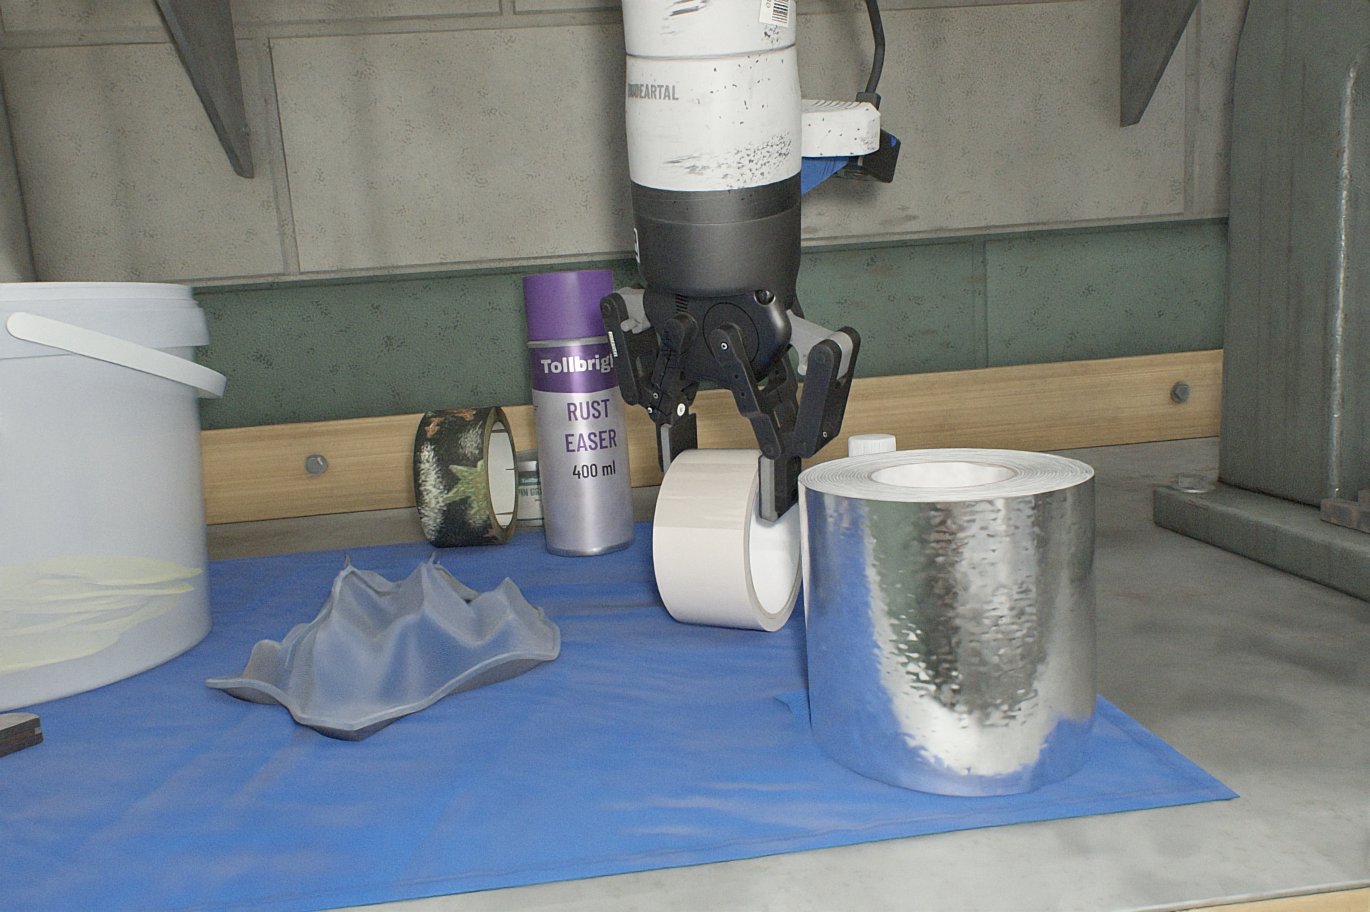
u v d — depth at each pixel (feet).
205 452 2.842
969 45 2.960
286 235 2.857
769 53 1.165
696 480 1.489
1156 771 1.027
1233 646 1.371
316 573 2.165
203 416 2.897
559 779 1.105
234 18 2.748
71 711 1.433
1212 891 0.831
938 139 2.992
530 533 2.417
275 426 2.853
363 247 2.872
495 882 0.910
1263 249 1.836
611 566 2.036
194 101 2.769
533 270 2.938
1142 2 2.855
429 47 2.811
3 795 1.173
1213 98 3.058
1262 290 1.848
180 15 2.373
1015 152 3.021
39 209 2.771
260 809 1.087
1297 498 1.804
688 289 1.289
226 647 1.681
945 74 2.965
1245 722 1.137
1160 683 1.263
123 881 0.962
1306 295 1.736
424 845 0.985
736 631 1.567
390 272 2.901
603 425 2.102
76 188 2.772
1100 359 3.089
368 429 2.878
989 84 2.982
